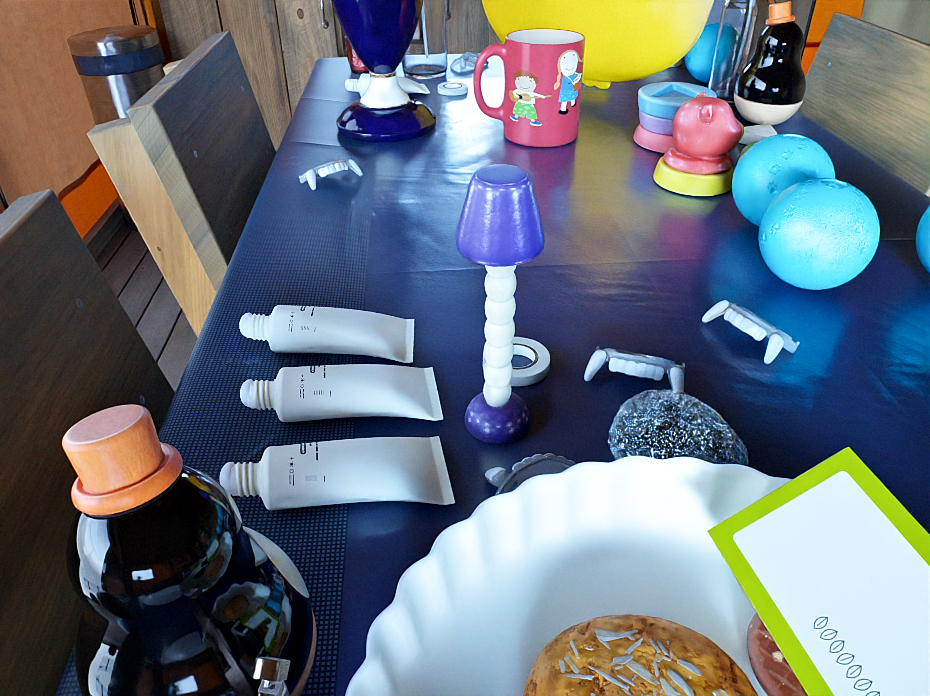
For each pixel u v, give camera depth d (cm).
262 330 47.6
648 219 66.5
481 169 33.3
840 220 49.3
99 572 20.2
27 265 45.1
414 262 59.9
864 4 190.4
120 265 219.4
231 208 83.7
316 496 35.8
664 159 72.7
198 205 74.1
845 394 44.6
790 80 84.7
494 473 37.1
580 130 88.5
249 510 37.2
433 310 53.5
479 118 93.0
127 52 204.4
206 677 22.3
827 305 53.5
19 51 190.2
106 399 51.0
